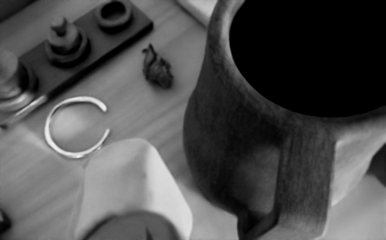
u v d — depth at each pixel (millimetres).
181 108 361
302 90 290
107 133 355
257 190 224
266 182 213
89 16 406
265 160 190
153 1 418
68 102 375
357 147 165
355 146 163
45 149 363
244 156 199
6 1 429
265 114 161
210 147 227
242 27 216
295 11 223
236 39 224
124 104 371
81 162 353
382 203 303
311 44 242
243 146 192
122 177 50
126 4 389
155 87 374
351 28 210
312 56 251
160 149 347
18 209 343
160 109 363
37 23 428
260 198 228
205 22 383
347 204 306
